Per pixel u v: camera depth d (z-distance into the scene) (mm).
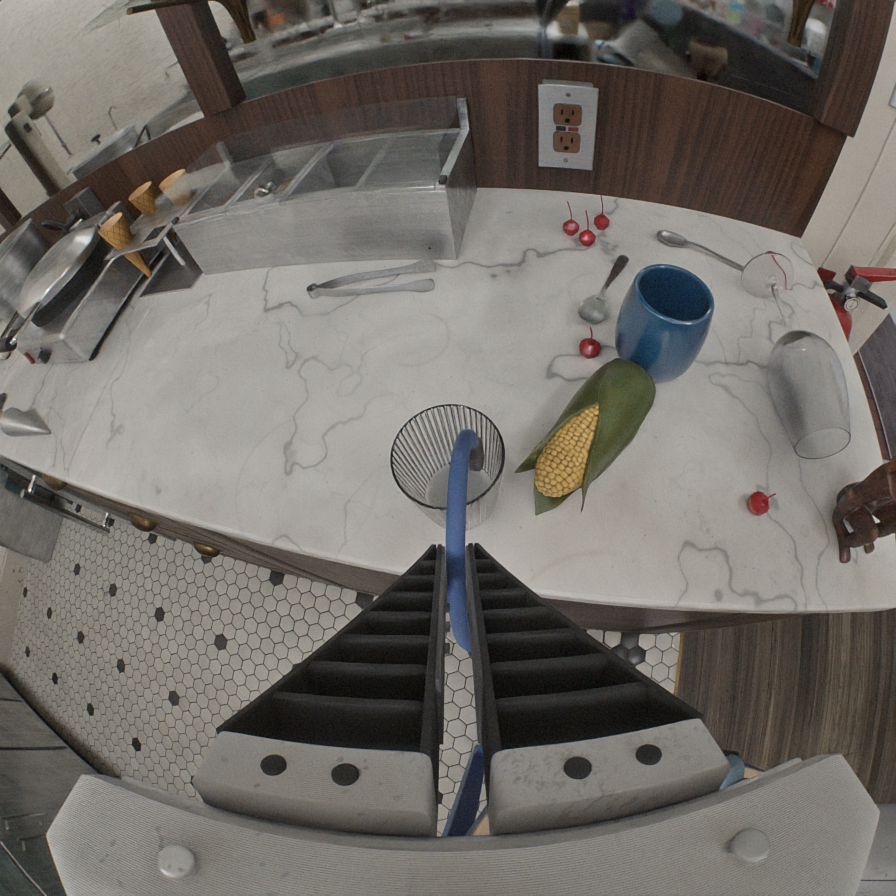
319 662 83
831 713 829
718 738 895
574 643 94
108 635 1229
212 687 1128
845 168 323
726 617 496
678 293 333
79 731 1046
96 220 496
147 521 719
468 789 645
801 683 904
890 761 659
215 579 1293
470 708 1049
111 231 431
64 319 448
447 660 1115
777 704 896
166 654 1186
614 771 50
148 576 1322
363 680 82
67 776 736
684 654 1026
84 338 477
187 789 964
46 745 818
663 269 313
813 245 460
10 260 442
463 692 1071
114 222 451
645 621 610
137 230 481
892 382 1114
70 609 1289
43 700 1101
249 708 65
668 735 55
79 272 454
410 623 106
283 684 74
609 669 82
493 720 65
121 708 1097
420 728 71
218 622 1225
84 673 1161
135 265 510
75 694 1120
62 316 455
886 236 372
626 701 70
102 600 1295
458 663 1109
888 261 391
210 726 1069
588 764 52
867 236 392
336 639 92
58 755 814
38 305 418
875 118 231
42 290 415
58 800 590
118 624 1246
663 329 295
